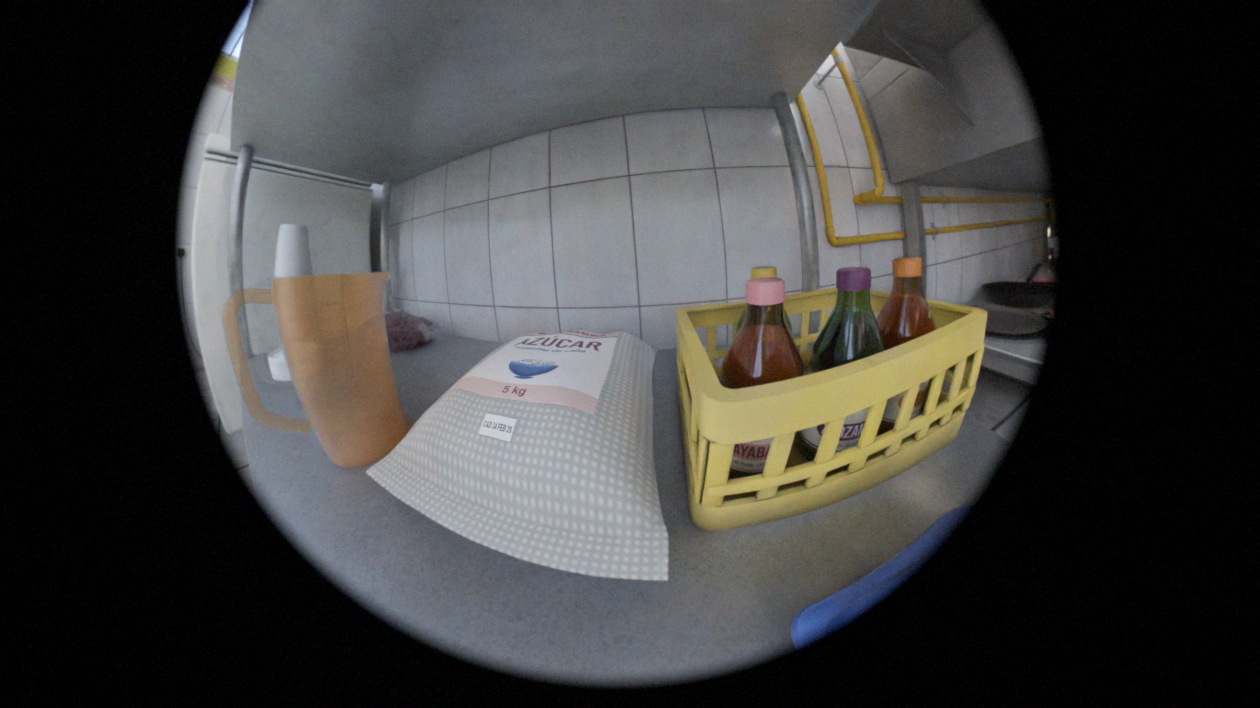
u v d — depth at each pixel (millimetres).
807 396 87
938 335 70
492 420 147
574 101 453
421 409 226
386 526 59
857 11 145
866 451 74
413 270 670
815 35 219
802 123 454
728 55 312
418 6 148
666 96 452
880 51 204
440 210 643
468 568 54
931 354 68
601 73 370
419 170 626
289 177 305
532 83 372
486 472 113
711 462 95
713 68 352
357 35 138
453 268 626
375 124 334
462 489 105
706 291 498
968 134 135
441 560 53
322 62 137
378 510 68
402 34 176
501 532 80
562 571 66
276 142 199
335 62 152
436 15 173
